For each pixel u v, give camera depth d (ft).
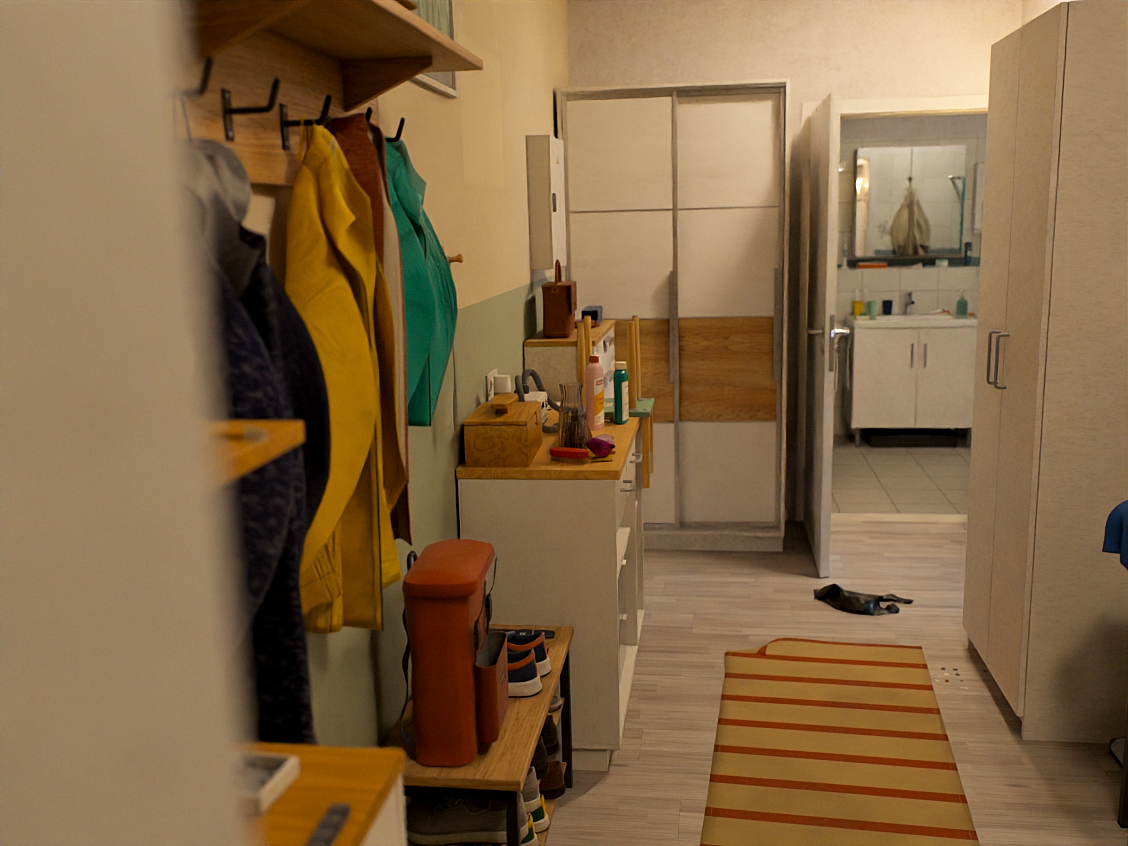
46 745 0.601
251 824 3.447
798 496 17.465
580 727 9.668
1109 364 9.341
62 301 0.615
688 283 15.452
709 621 13.296
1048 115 9.148
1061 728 10.048
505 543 9.418
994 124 10.906
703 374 15.684
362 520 5.731
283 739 4.545
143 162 0.702
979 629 11.499
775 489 15.866
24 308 0.581
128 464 0.685
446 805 7.197
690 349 15.638
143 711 0.703
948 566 15.102
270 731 4.552
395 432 6.025
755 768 9.715
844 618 13.274
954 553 15.665
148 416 0.709
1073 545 9.695
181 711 0.753
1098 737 10.015
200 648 0.781
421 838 7.134
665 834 8.734
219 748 0.811
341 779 3.712
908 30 15.889
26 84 0.583
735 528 16.048
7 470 0.567
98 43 0.651
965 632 12.732
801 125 16.342
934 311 23.217
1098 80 8.906
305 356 4.825
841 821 8.832
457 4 9.468
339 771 3.767
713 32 16.279
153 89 0.715
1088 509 9.612
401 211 6.635
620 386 11.046
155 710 0.718
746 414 15.712
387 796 3.712
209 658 0.795
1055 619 9.851
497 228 11.231
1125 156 8.992
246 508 4.089
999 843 8.486
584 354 11.599
